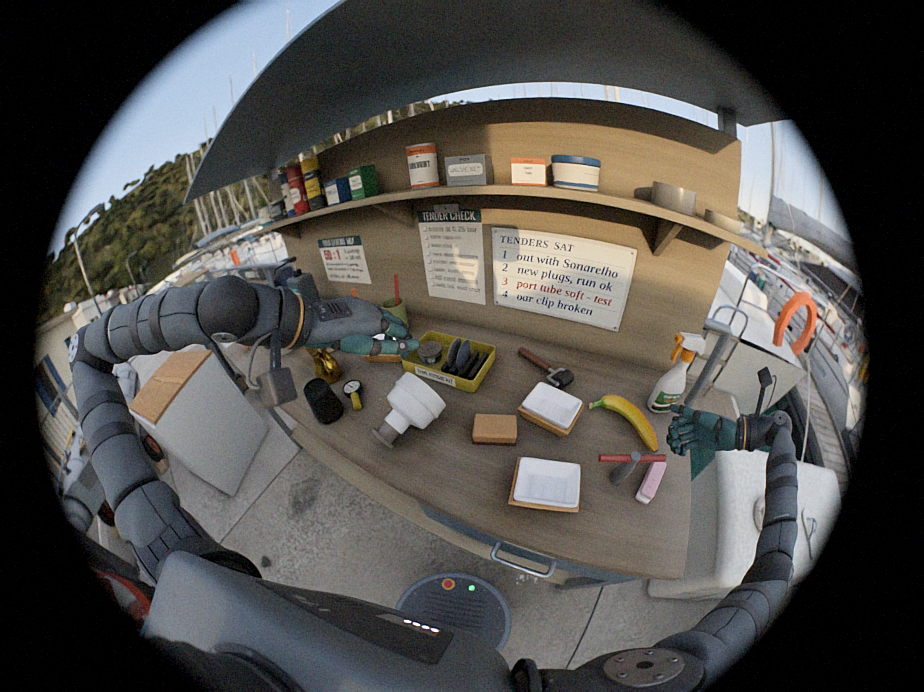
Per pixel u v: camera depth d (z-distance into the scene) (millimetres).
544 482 422
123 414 112
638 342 614
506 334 824
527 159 404
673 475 384
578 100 322
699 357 1363
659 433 470
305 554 974
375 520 1154
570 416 505
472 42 205
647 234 444
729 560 289
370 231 839
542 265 632
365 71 271
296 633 54
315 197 711
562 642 575
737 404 1479
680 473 381
